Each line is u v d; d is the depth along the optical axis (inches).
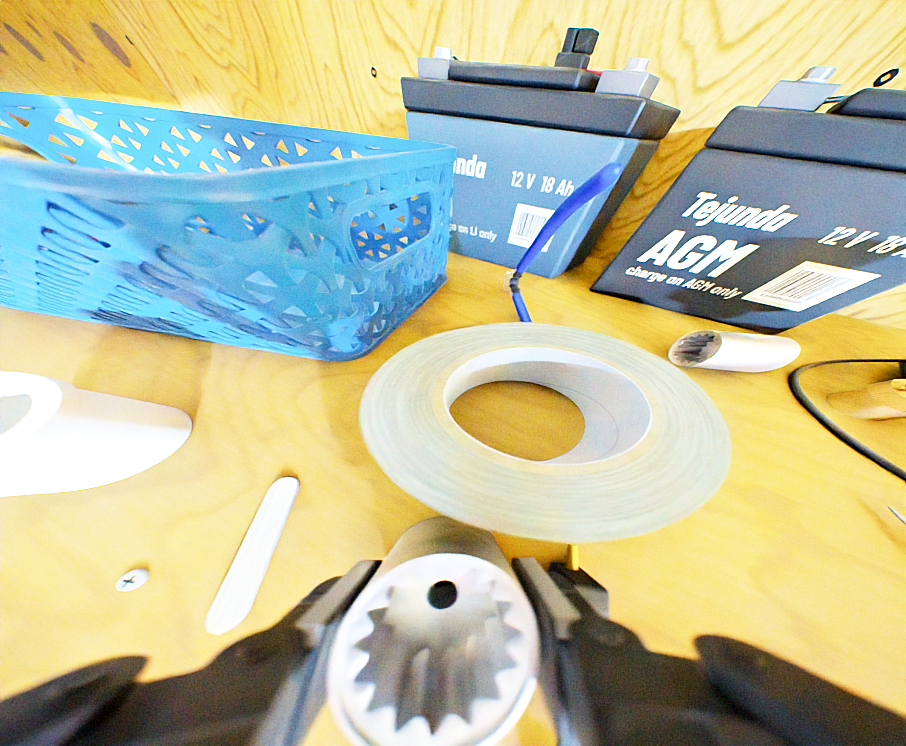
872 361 7.17
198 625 2.91
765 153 4.98
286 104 11.68
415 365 3.77
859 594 3.64
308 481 4.08
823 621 3.40
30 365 5.19
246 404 4.97
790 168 5.01
